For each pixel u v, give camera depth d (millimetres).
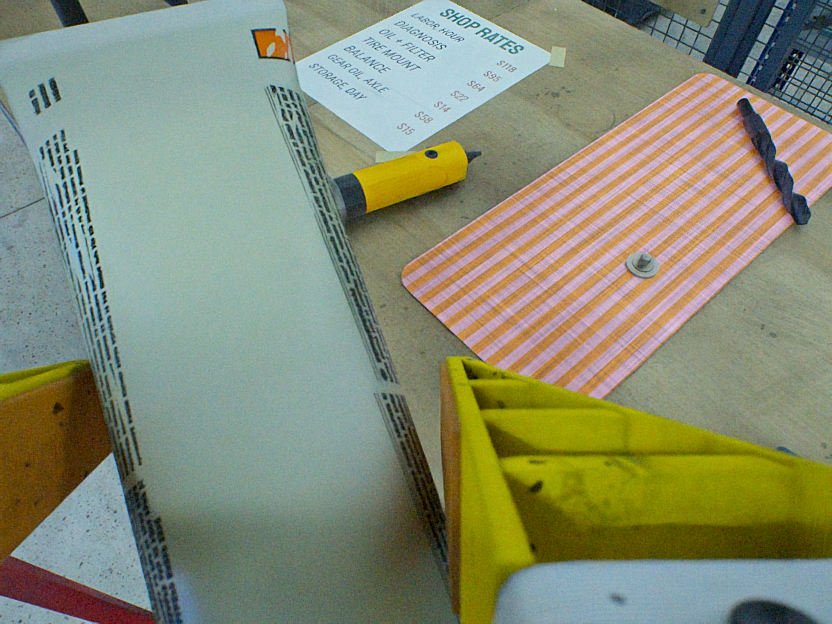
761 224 562
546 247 542
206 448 78
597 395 454
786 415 448
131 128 105
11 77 111
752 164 612
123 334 88
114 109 108
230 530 73
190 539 74
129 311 89
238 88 113
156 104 108
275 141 108
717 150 625
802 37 1669
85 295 94
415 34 756
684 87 690
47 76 111
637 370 470
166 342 86
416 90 686
